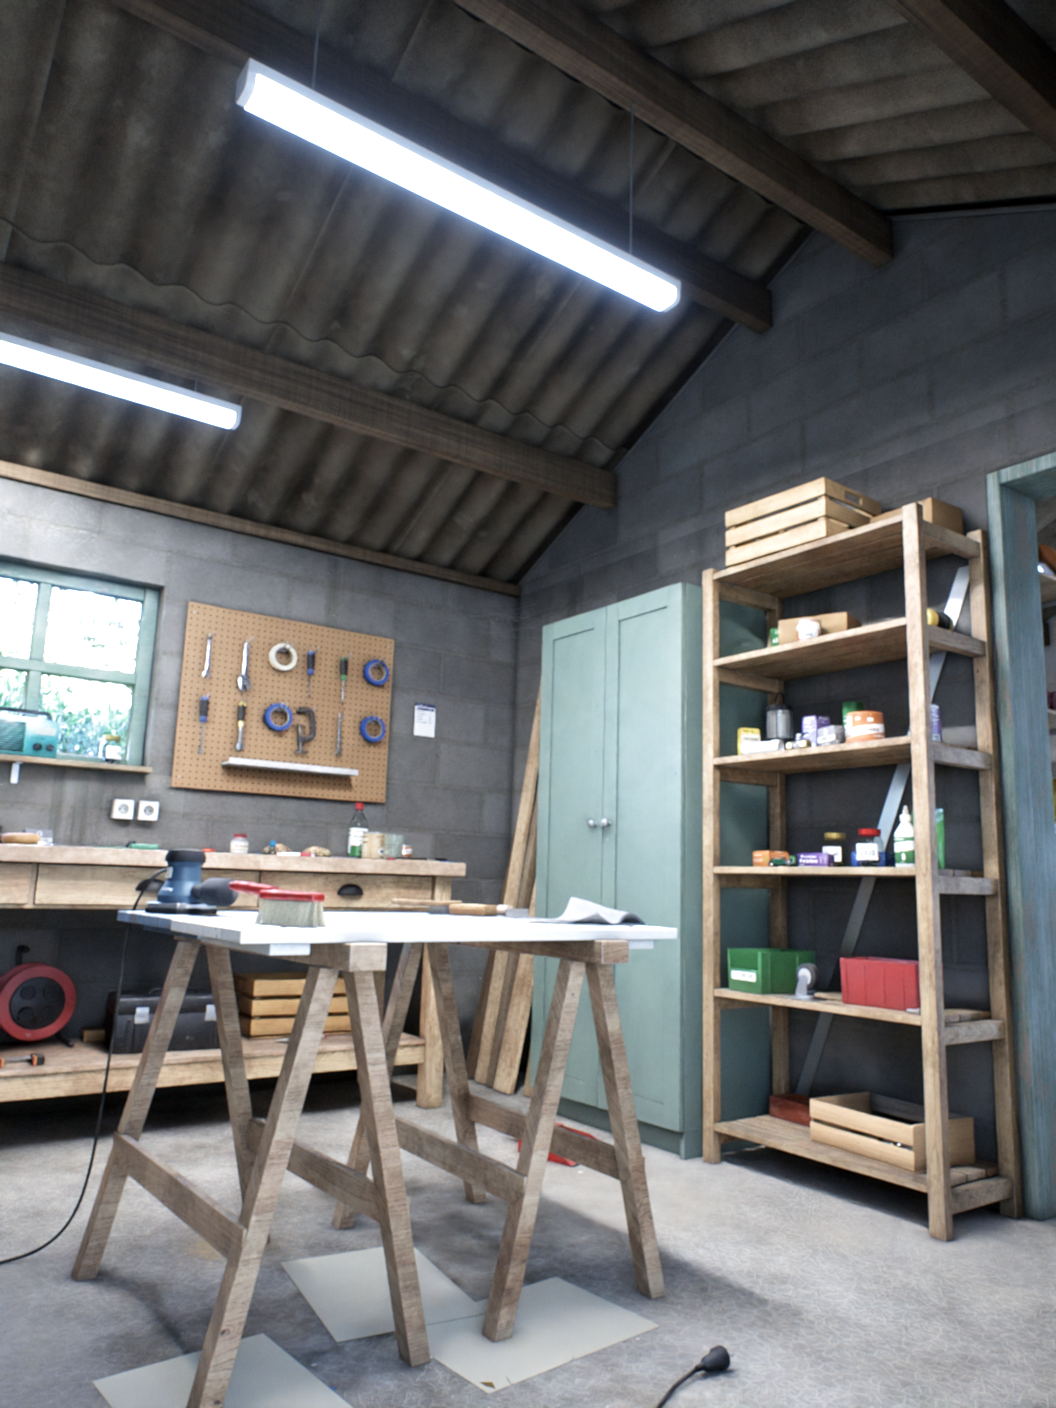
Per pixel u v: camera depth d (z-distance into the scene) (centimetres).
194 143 291.2
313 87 211.7
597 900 353.1
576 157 321.8
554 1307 197.2
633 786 346.6
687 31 256.4
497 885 468.7
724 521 385.9
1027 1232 249.9
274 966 400.6
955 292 315.1
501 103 302.5
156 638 394.3
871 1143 267.4
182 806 387.1
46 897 301.4
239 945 174.2
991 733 282.8
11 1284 200.8
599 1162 215.2
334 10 270.7
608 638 367.1
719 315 388.7
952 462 308.2
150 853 315.5
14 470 364.4
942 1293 210.0
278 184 309.8
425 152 222.9
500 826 473.8
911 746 266.1
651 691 345.3
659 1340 184.4
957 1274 220.8
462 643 474.1
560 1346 180.6
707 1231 243.8
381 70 286.2
